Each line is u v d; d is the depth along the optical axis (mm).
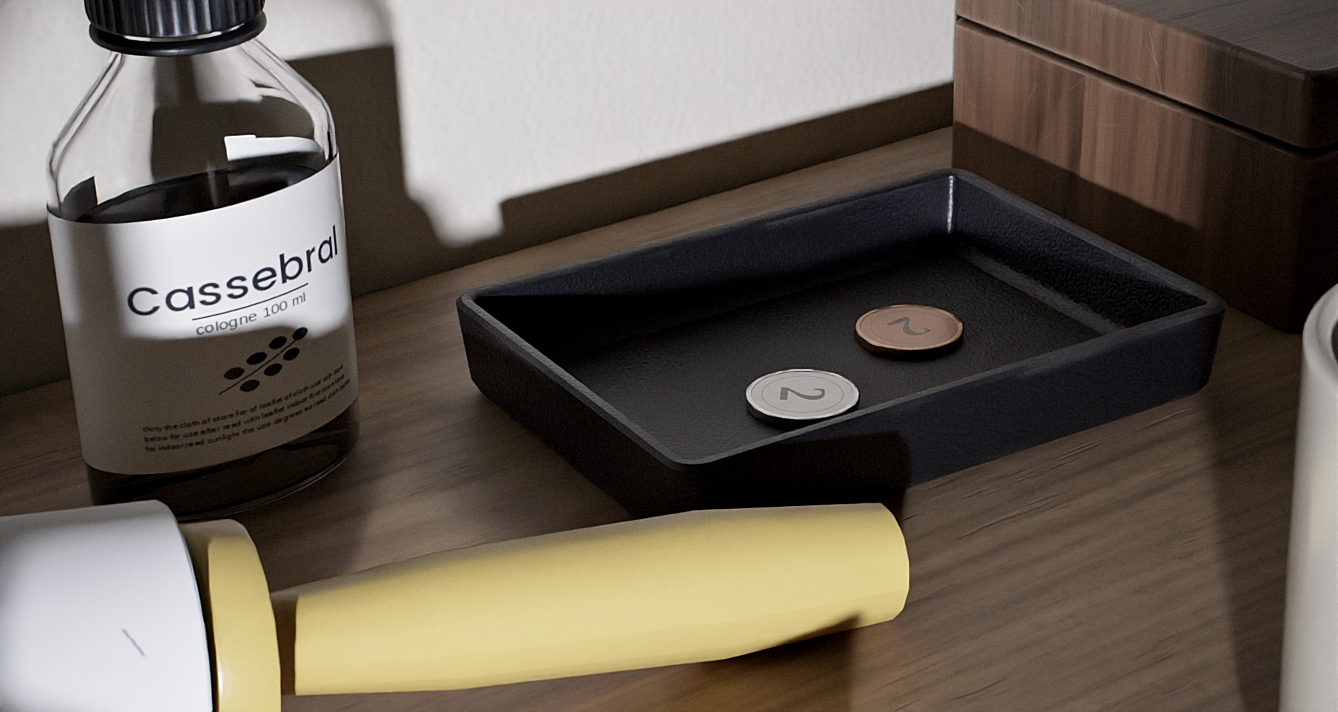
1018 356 562
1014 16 631
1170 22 587
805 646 462
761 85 666
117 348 486
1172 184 597
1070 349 523
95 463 500
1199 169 588
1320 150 563
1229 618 469
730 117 663
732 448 524
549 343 566
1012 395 517
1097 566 486
